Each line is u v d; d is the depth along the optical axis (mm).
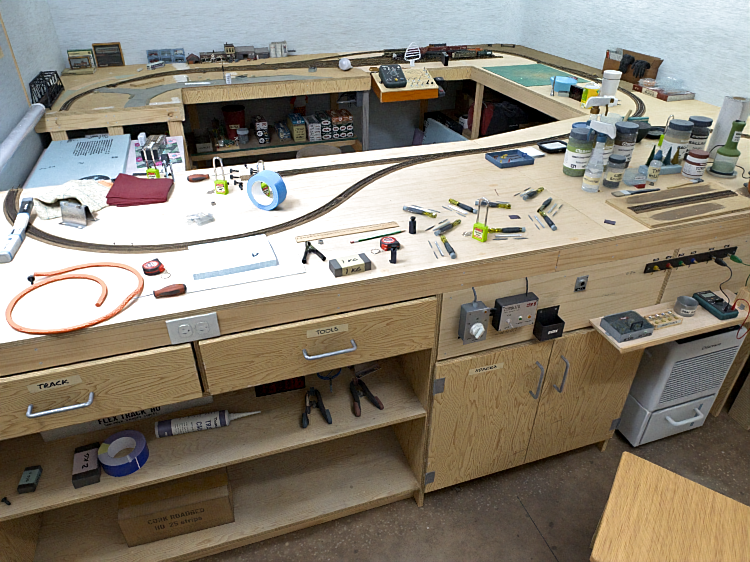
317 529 1895
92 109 2674
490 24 4268
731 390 2482
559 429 1958
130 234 1543
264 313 1299
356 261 1364
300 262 1403
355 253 1452
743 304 1745
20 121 2350
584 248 1528
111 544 1718
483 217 1642
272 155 4295
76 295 1279
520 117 3882
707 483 2056
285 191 1663
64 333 1162
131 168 2437
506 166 1989
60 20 3375
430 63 3670
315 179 1896
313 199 1751
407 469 1969
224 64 3629
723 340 1932
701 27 2770
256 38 3789
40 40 2997
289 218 1632
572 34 3708
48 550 1699
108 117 2699
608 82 2755
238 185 1849
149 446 1582
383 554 1818
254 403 1730
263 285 1318
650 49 3103
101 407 1275
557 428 1950
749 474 2090
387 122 4455
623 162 1781
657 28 3031
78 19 3402
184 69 3446
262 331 1312
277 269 1373
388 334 1442
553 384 1799
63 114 2628
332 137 3863
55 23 3375
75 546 1711
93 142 2657
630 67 3171
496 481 2065
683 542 1380
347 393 1770
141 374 1261
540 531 1890
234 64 3629
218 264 1356
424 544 1849
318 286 1315
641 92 2986
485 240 1515
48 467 1516
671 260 1667
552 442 1990
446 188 1831
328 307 1351
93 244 1479
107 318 1194
